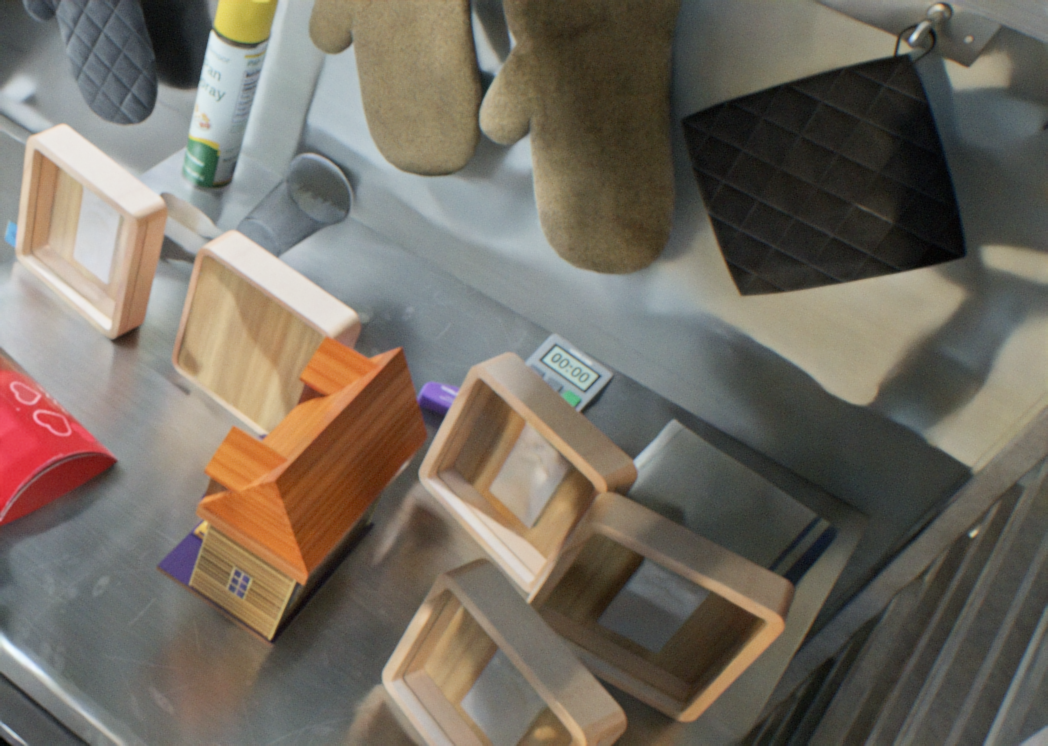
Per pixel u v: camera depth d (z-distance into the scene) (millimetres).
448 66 1328
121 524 1211
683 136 1286
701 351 1398
